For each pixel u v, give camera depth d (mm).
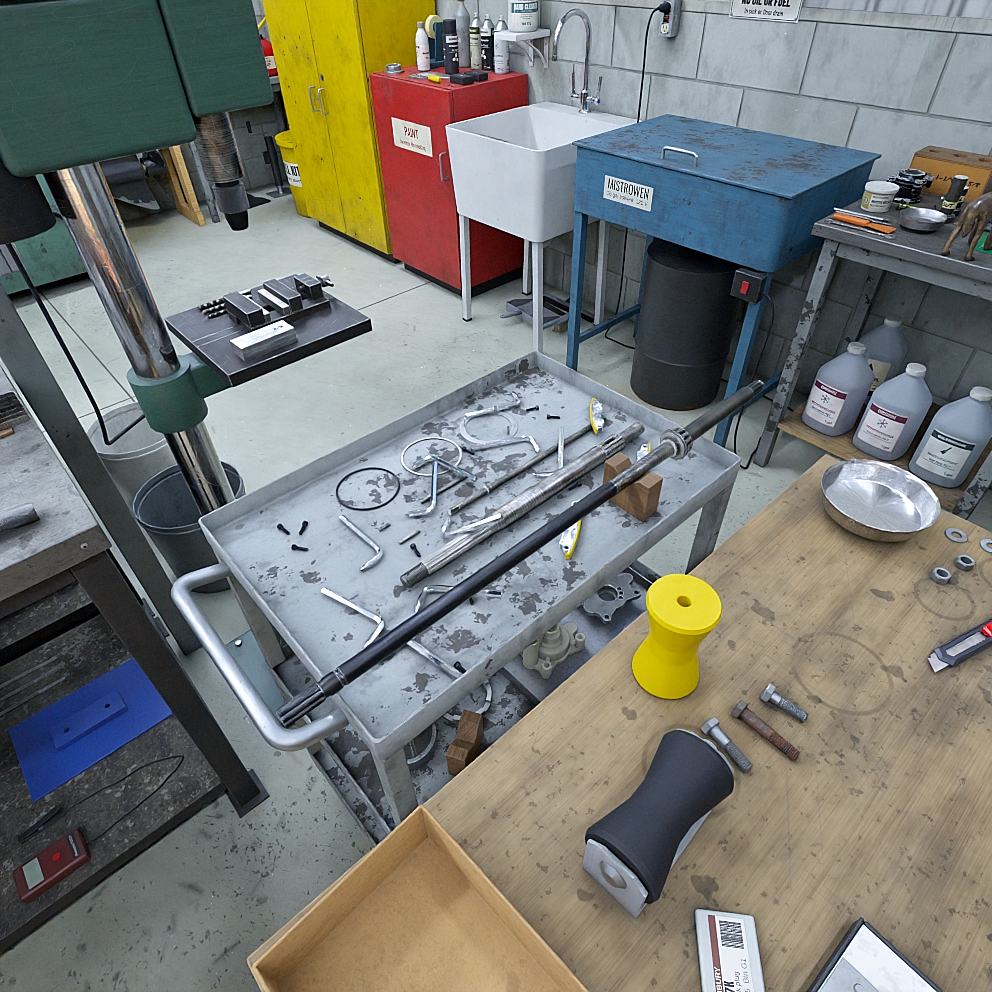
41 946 1283
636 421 1097
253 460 2410
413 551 890
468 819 627
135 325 1014
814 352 2507
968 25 1744
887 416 1918
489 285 3405
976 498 1793
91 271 956
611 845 533
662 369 2468
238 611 1888
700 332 2328
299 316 1182
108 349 3067
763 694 700
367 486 994
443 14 3115
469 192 2680
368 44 2992
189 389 1116
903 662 741
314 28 3159
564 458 1030
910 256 1610
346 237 4001
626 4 2420
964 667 734
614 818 553
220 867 1380
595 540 896
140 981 1236
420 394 2707
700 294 2231
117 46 801
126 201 4069
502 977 531
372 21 2953
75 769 1399
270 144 4478
